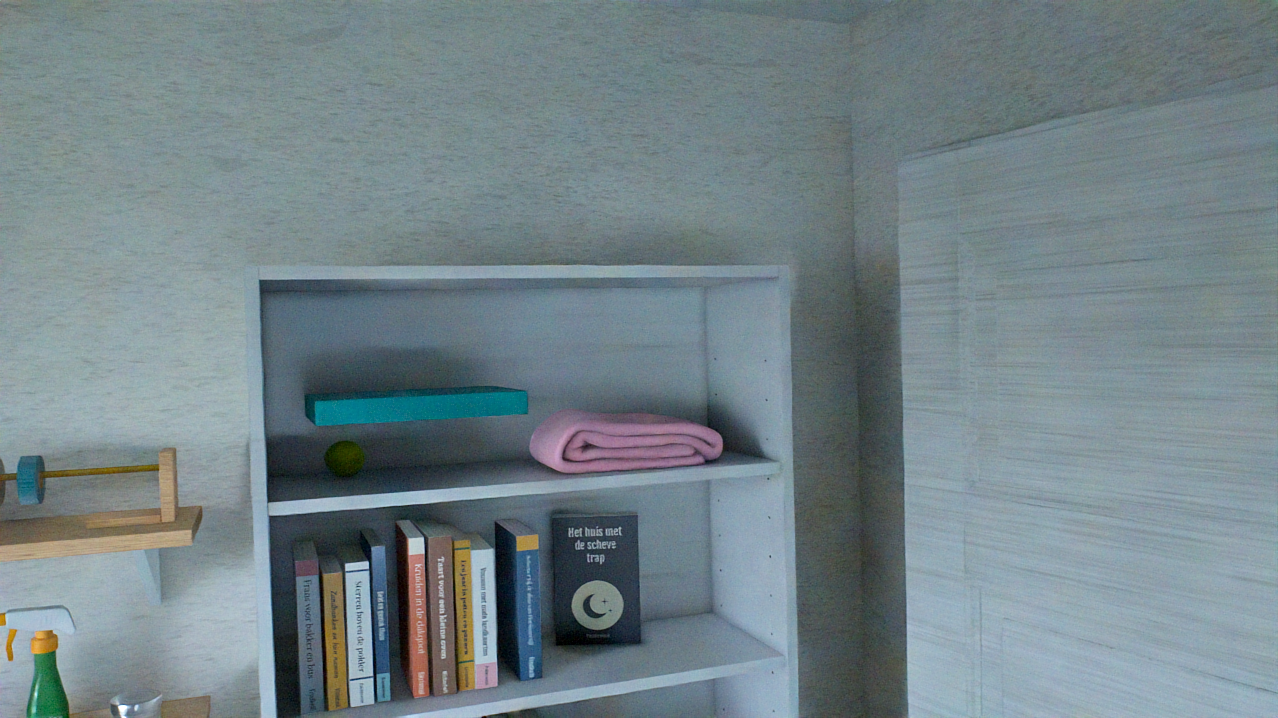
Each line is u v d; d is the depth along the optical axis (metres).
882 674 1.900
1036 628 1.294
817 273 1.914
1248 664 1.063
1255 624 1.045
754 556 1.653
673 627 1.731
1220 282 1.070
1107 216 1.180
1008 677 1.334
